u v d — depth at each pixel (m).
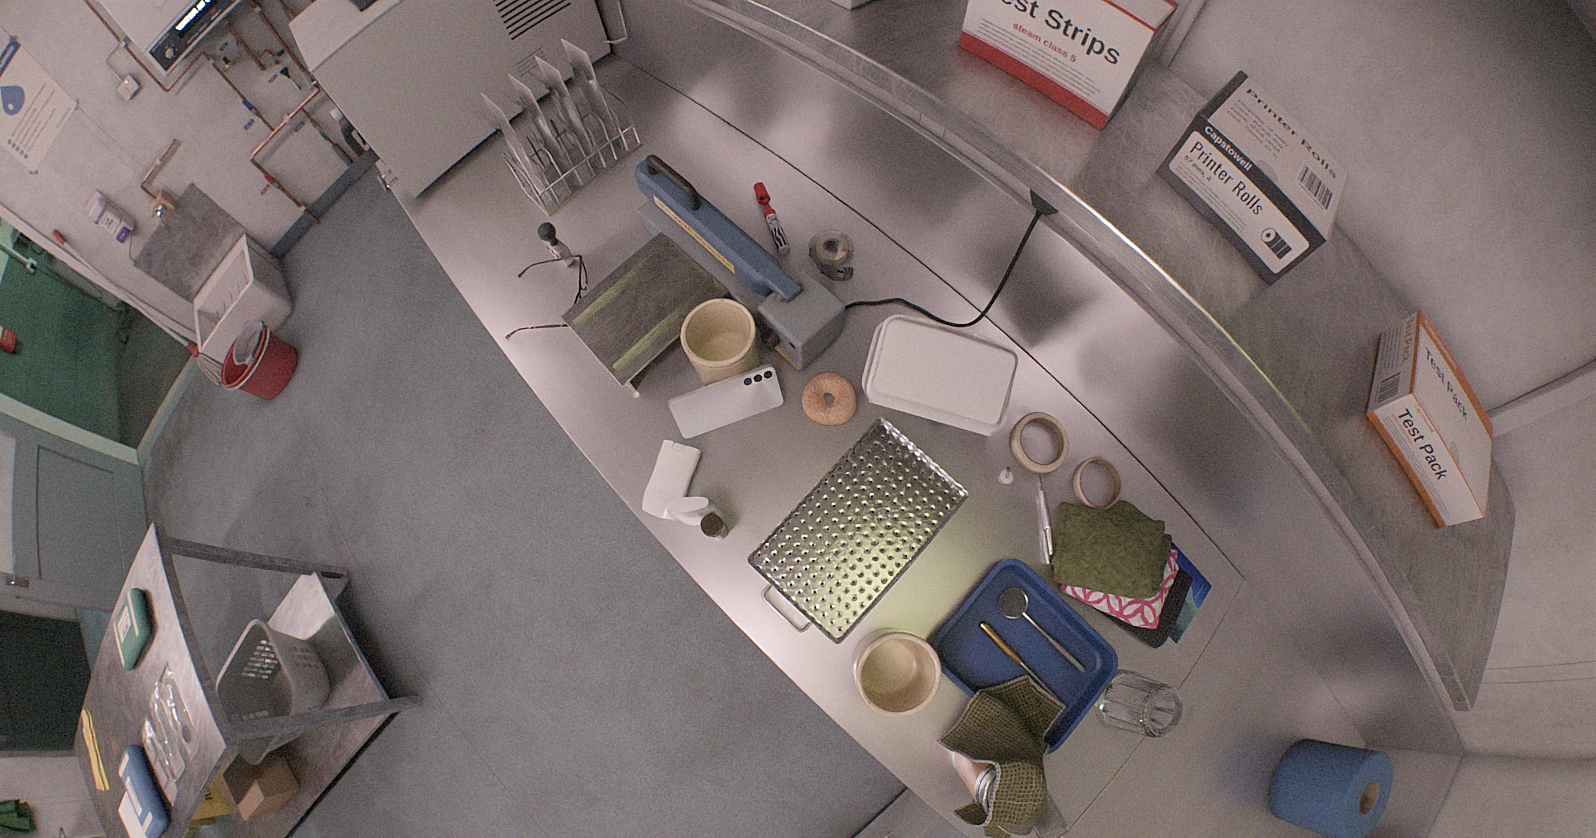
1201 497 0.746
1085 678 0.732
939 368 0.781
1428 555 0.234
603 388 0.877
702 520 0.733
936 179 0.741
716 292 0.854
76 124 0.613
